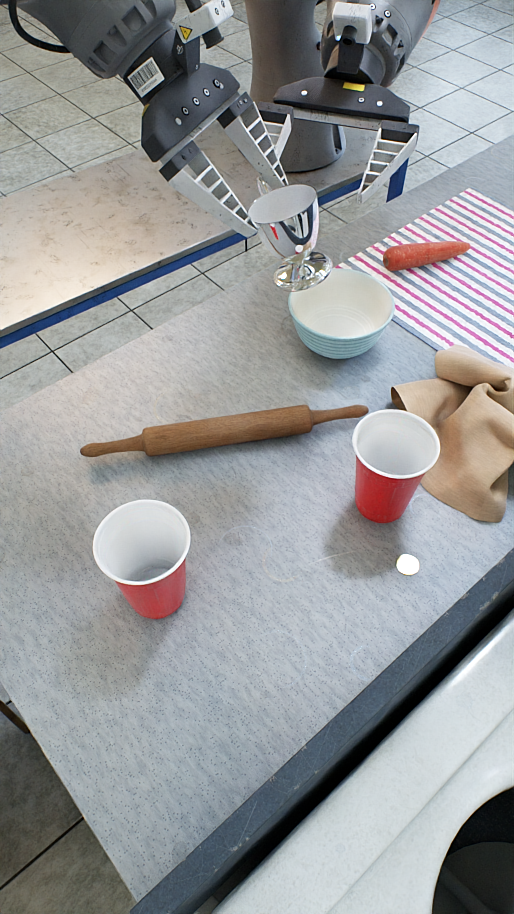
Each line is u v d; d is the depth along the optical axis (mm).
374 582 755
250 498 823
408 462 791
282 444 874
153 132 555
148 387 935
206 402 918
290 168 1402
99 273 1206
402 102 701
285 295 1054
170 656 703
